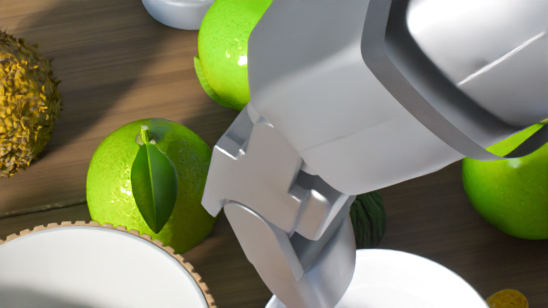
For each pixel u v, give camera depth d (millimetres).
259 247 335
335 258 344
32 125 646
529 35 231
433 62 240
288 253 330
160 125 614
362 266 500
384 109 252
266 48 275
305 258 338
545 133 248
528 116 243
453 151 253
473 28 234
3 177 679
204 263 634
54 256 525
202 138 681
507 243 622
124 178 600
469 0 233
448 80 241
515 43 233
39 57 662
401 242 629
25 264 524
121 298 536
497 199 596
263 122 284
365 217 597
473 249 622
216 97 687
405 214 639
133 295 532
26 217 662
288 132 275
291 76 263
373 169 268
